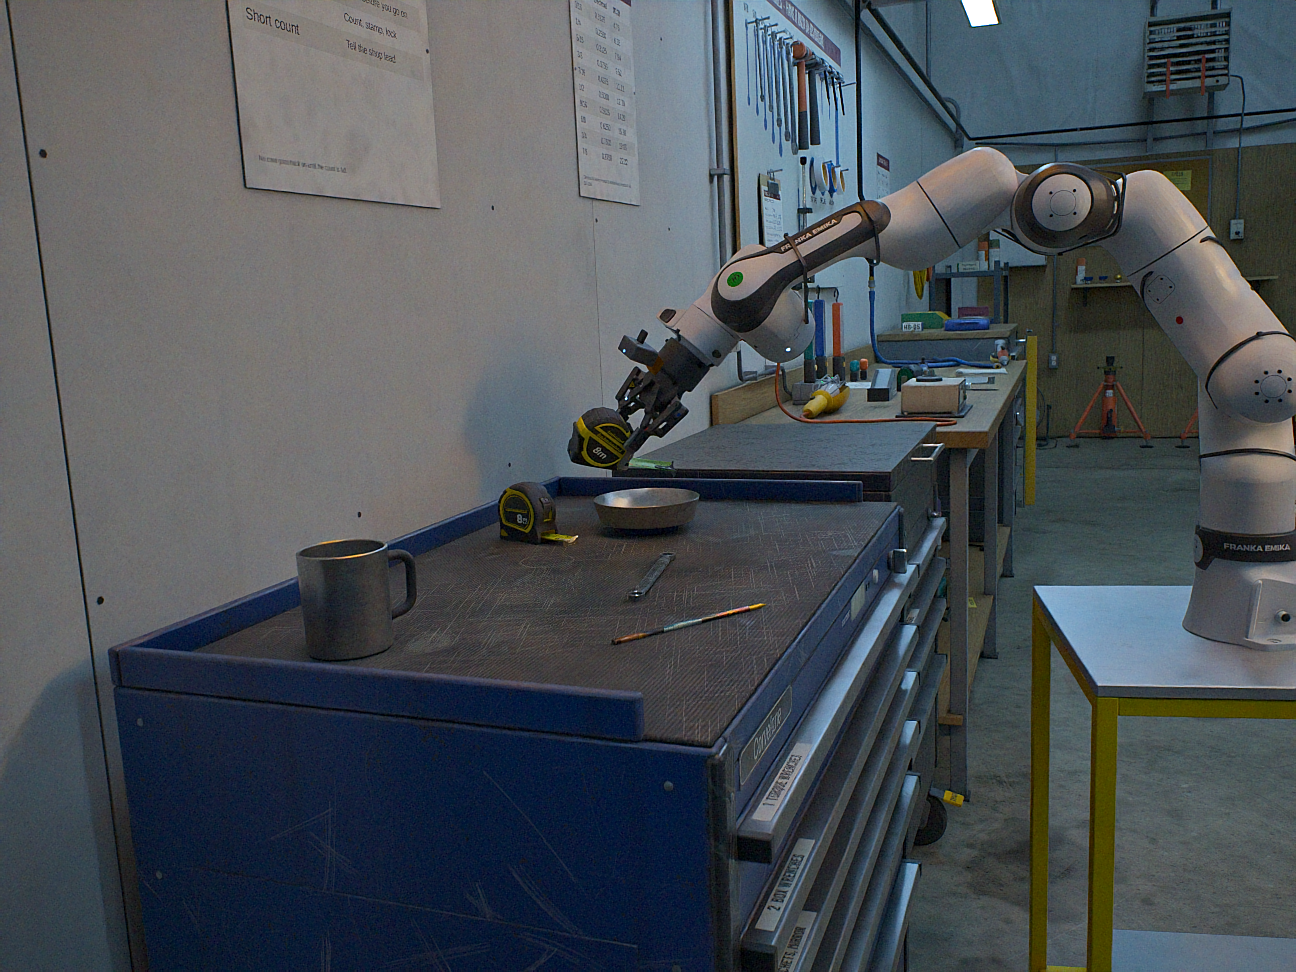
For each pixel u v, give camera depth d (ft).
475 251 5.465
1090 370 28.577
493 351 5.650
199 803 3.164
